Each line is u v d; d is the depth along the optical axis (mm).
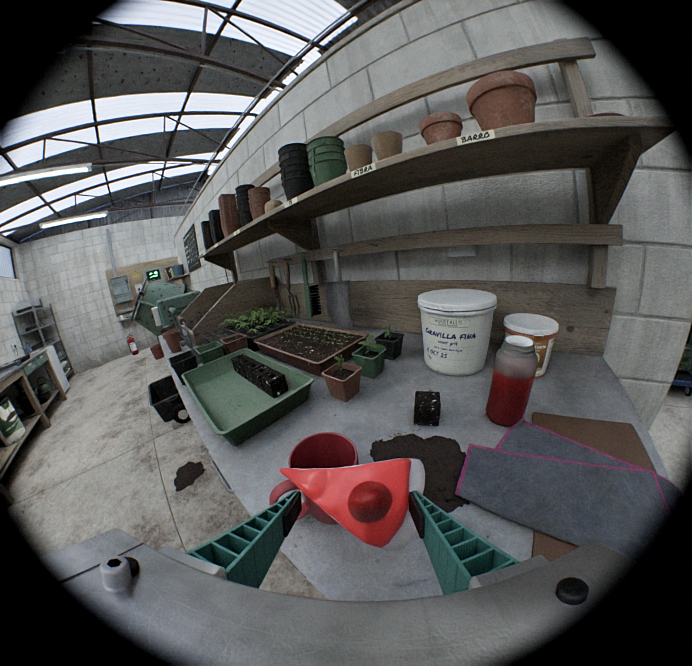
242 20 954
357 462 213
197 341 966
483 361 482
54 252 2323
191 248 2634
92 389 2212
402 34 433
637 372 317
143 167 2749
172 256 4395
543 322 395
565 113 285
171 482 1008
